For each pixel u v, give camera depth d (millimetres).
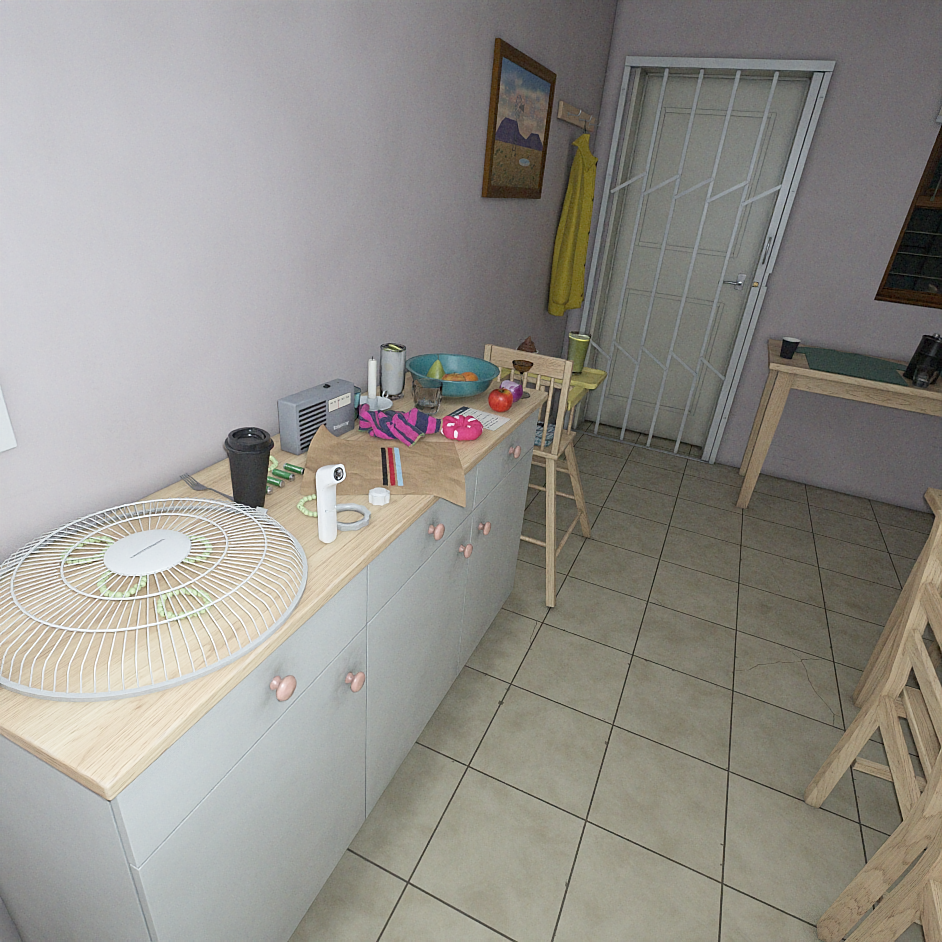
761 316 3198
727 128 3095
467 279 2148
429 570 1327
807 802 1584
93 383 945
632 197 3400
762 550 2731
